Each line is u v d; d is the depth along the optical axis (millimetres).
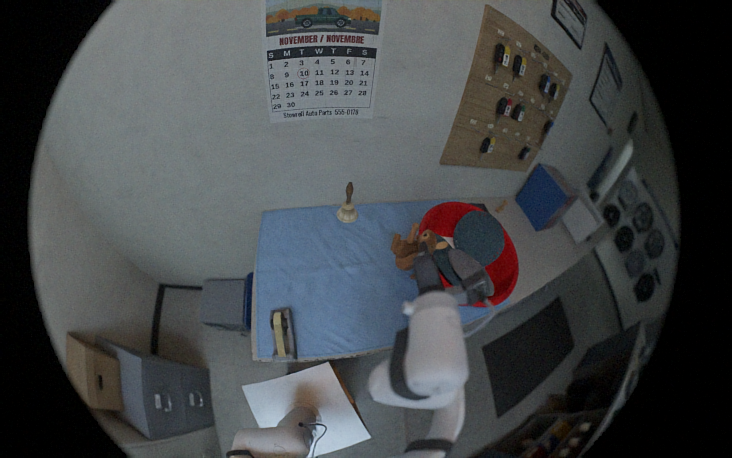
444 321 211
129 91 235
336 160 656
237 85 390
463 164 725
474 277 261
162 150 445
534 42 284
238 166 592
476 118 557
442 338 188
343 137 592
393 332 517
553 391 743
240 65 350
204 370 886
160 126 381
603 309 1161
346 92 476
